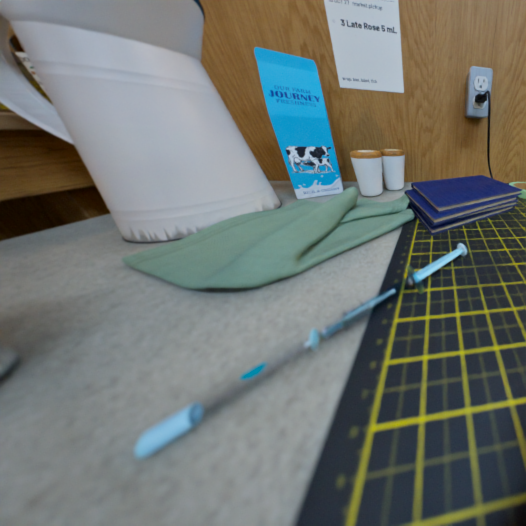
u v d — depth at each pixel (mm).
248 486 69
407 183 472
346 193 259
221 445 77
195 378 97
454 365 106
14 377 93
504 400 93
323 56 360
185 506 65
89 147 167
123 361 102
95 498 65
